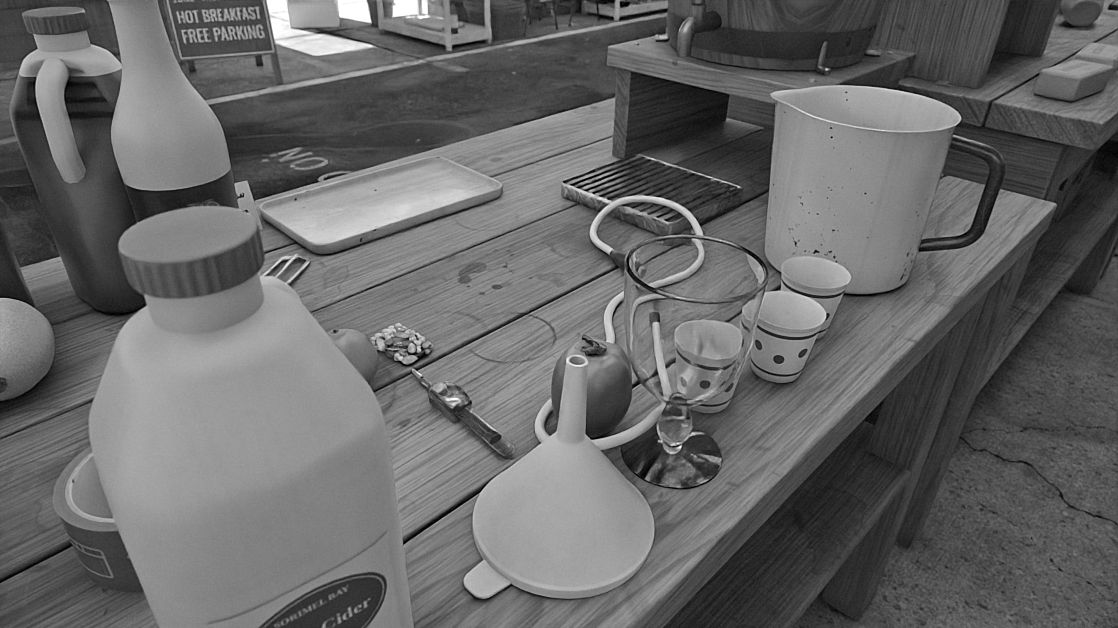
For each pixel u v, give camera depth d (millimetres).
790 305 612
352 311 683
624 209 854
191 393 239
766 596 922
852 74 868
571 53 5097
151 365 241
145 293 237
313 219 846
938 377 1031
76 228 621
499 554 434
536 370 610
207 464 241
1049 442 1725
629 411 567
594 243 802
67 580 427
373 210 871
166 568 248
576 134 1134
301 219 846
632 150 1048
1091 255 2280
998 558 1432
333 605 293
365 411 277
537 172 994
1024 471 1641
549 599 422
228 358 244
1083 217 1947
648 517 467
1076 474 1635
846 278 641
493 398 577
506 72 4613
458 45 5251
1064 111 1004
